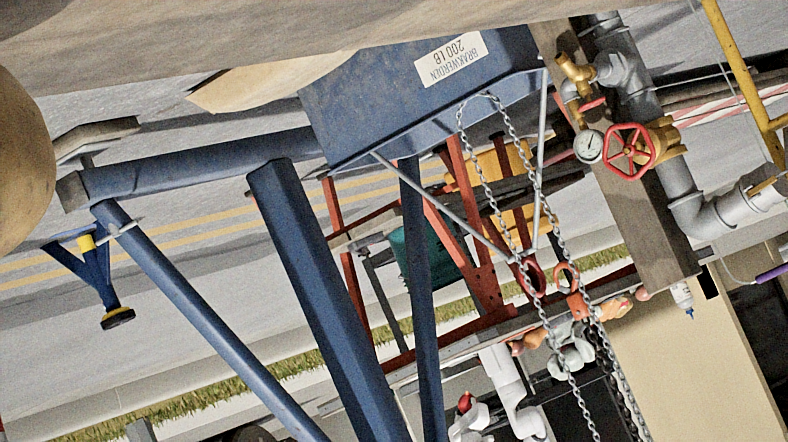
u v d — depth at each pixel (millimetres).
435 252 7894
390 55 5728
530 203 8901
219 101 5615
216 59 869
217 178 6060
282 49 905
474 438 8123
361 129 5803
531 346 8068
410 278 6577
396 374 7564
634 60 4513
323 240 6205
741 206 4435
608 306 8428
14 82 631
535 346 8070
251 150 6130
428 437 6320
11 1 664
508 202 8541
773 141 6422
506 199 8544
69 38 737
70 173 5551
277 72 5504
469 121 6118
